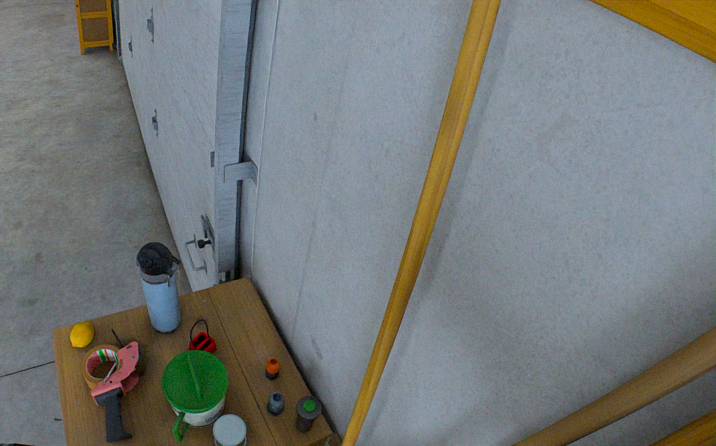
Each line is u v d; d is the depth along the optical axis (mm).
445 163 390
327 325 846
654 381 258
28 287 1874
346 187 675
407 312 600
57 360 859
